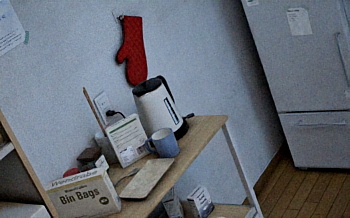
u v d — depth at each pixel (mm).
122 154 2156
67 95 2198
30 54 2068
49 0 2145
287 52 2921
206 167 2899
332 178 3168
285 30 2859
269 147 3411
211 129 2200
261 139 3340
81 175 1891
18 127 2016
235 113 3130
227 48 3090
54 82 2150
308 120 3079
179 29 2764
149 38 2587
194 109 2836
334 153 3108
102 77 2347
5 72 1982
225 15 3086
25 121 2041
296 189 3195
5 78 1981
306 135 3139
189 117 2265
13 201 1793
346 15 2727
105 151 2212
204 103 2905
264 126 3373
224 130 2275
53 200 1905
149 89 2162
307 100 3014
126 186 2007
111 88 2386
